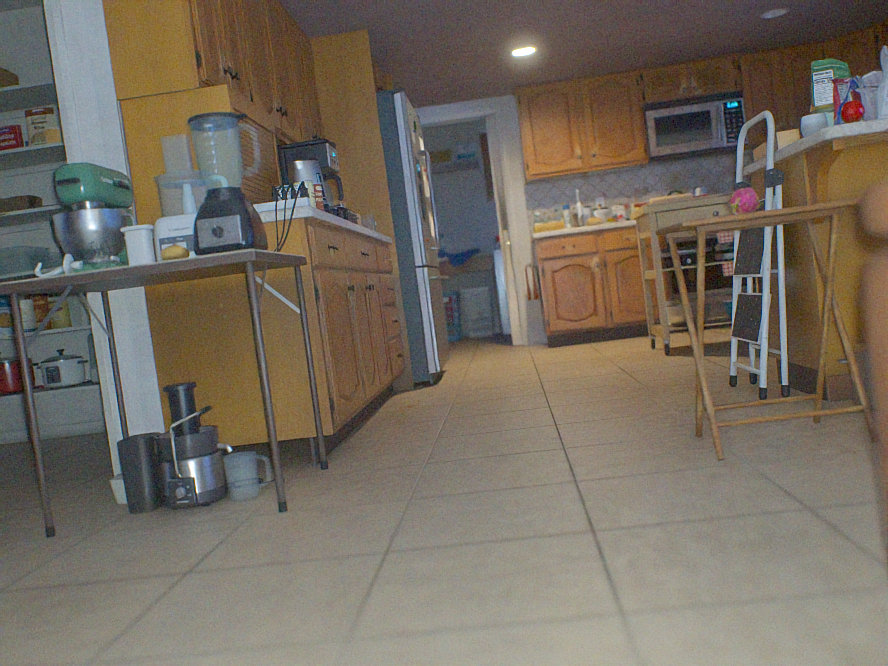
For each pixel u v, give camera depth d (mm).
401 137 5001
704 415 2991
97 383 4511
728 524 1751
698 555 1591
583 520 1911
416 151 5271
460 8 4758
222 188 2412
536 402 3828
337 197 4974
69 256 2454
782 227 3088
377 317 4164
